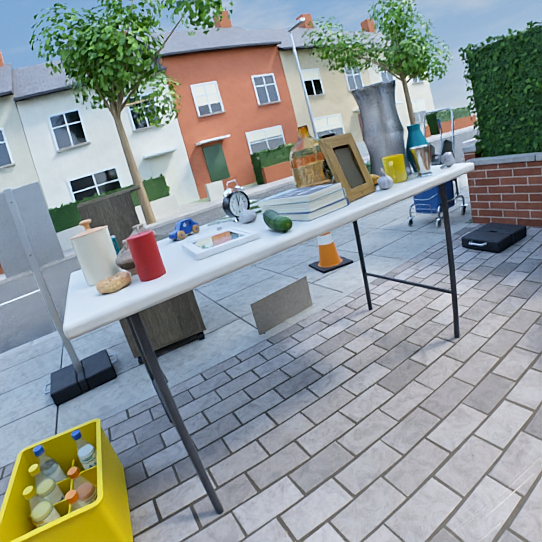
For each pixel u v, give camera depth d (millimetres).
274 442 1171
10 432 1571
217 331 2168
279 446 1146
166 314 1999
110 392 1759
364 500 863
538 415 929
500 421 959
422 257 2399
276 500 938
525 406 977
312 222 951
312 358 1614
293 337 1856
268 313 1997
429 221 3172
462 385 1157
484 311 1545
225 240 973
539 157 2123
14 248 1714
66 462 1115
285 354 1714
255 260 837
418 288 1977
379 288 2130
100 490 828
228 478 1062
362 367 1445
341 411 1230
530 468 790
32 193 1740
